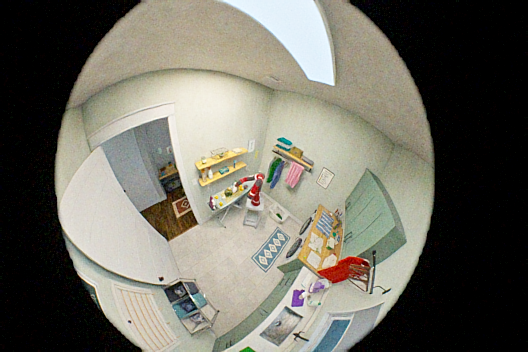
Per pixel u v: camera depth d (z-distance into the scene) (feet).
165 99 2.584
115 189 1.915
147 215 6.979
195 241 6.662
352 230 2.609
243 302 3.744
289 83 3.762
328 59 0.784
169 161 10.017
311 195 7.115
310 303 1.879
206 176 6.039
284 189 9.088
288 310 2.277
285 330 1.281
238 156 7.437
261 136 8.240
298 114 5.850
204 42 1.079
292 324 1.448
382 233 0.838
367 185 2.761
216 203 6.430
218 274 5.105
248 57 1.952
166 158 9.570
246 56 1.897
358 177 3.884
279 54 1.489
